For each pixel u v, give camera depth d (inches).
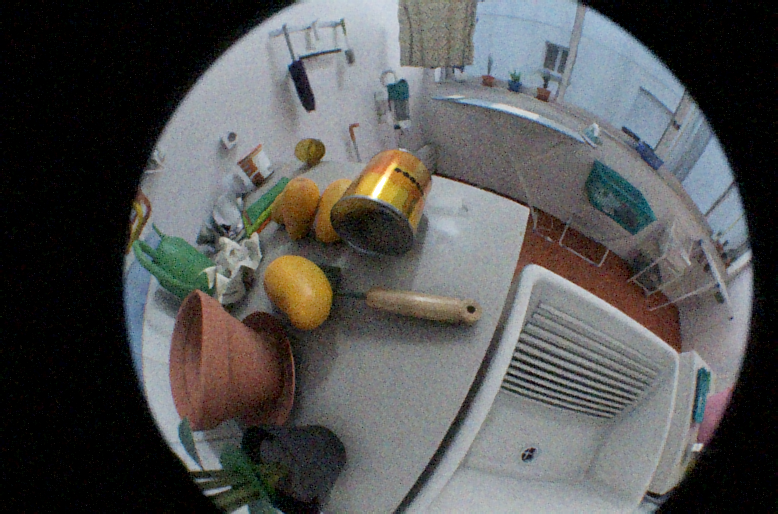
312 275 6.13
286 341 6.29
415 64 21.46
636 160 24.52
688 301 34.52
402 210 6.32
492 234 9.88
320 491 2.10
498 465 12.01
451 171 67.67
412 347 7.22
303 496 2.02
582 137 27.62
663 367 7.61
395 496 4.08
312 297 5.56
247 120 9.61
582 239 56.74
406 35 14.04
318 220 8.25
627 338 9.16
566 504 5.01
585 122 27.10
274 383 5.17
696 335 24.55
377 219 6.66
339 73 16.50
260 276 8.62
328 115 22.25
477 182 67.00
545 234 56.52
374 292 6.81
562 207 56.07
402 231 7.13
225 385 2.42
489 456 12.63
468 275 8.71
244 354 3.86
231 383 2.78
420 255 9.18
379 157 6.99
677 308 42.11
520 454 12.42
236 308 7.52
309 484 2.36
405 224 6.75
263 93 8.57
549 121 28.59
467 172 64.86
